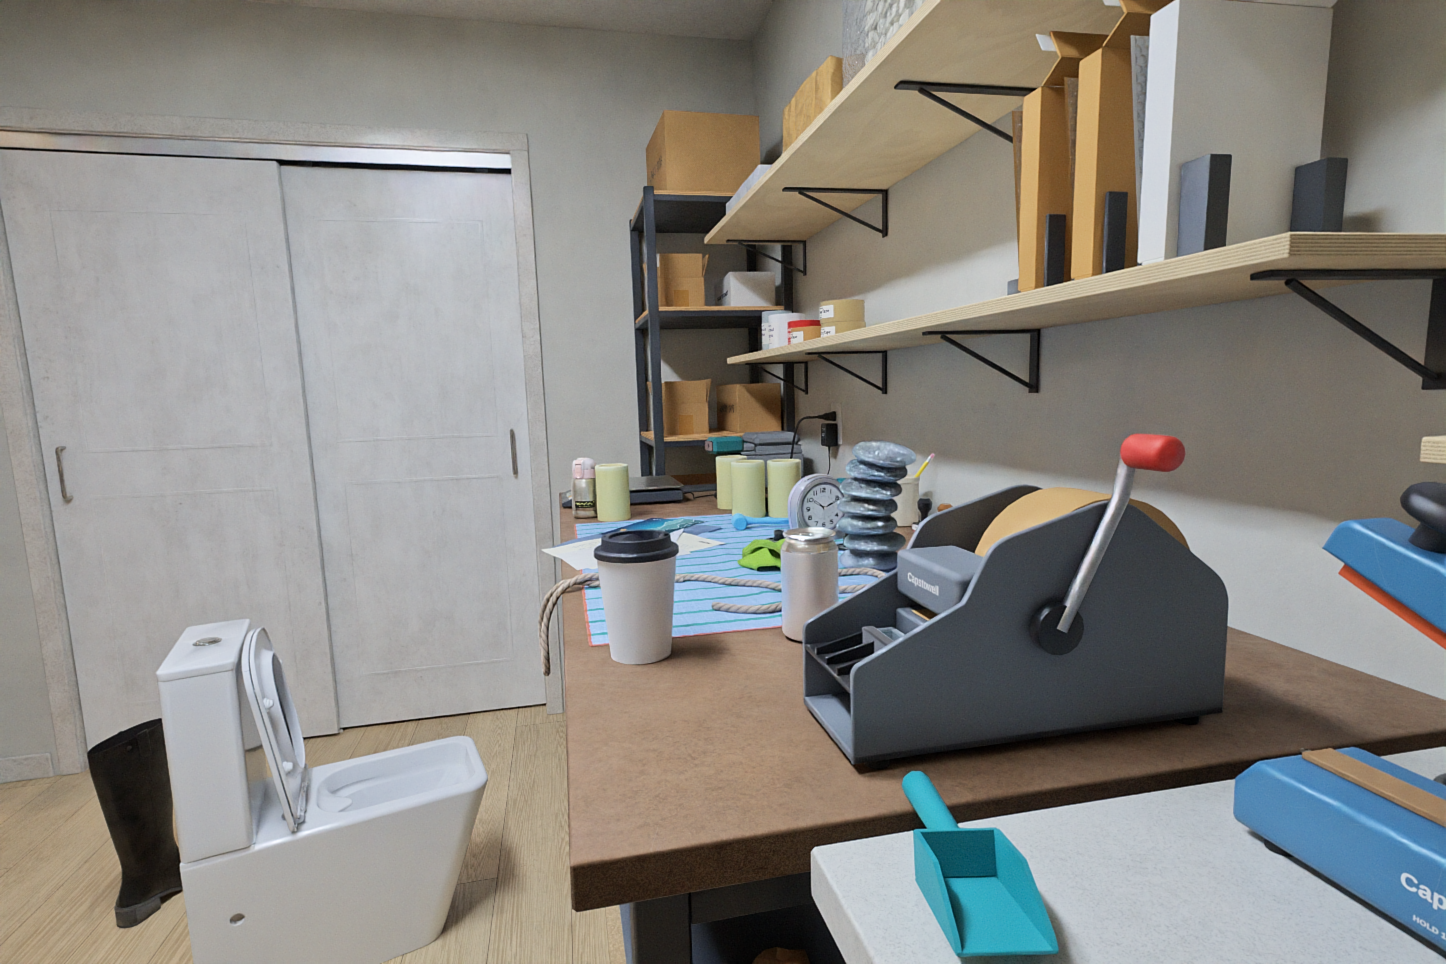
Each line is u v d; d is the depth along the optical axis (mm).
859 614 660
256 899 1453
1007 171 1248
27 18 2213
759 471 1649
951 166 1417
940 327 1088
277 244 2443
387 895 1579
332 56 2389
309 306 2526
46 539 2385
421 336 2613
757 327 2752
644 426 2707
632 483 1999
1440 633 387
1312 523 779
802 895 539
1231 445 865
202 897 1407
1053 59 1037
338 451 2602
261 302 2454
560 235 2605
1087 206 780
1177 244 683
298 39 2364
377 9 2384
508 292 2657
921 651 554
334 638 2678
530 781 2324
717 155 2275
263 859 1447
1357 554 414
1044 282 867
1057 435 1161
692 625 917
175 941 1692
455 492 2704
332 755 2541
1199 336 899
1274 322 806
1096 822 488
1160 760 565
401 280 2577
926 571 605
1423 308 671
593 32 2546
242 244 2422
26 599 2397
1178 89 669
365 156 2458
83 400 2383
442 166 3167
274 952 1486
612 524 1642
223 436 2480
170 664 1374
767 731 630
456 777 1810
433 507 2694
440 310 2616
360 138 2425
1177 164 678
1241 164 691
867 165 1497
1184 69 668
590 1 2367
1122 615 589
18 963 1648
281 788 1444
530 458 2751
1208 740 594
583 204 2608
